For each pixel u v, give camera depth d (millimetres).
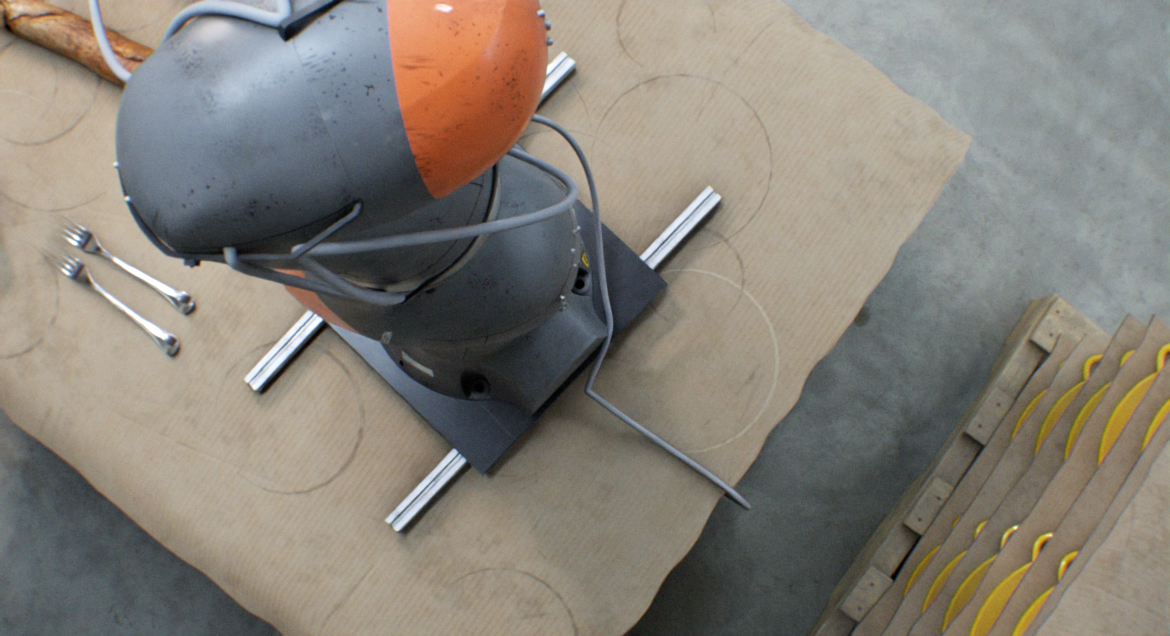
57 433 1446
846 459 2190
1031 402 2042
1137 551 1271
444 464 1412
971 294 2209
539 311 1038
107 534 2192
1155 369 1651
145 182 601
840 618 2050
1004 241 2216
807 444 2192
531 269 1005
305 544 1427
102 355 1446
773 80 1463
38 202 1461
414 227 762
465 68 591
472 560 1424
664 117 1461
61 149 1466
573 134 1460
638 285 1419
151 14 1478
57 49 1445
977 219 2220
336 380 1441
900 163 1454
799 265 1446
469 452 1407
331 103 579
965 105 2236
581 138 1460
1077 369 1920
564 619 1418
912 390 2198
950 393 2196
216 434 1438
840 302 1442
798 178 1454
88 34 1436
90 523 2194
